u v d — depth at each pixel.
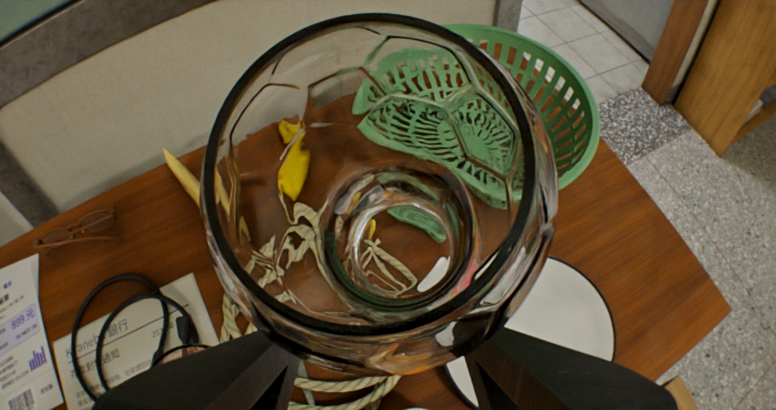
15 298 0.487
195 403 0.073
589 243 0.520
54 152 0.612
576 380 0.081
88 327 0.474
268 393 0.115
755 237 1.303
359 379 0.433
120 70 0.583
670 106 1.630
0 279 0.503
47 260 0.522
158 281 0.508
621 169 0.576
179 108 0.687
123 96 0.616
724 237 1.311
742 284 1.216
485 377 0.120
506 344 0.108
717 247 1.293
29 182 0.611
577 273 0.479
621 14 1.758
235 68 0.685
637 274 0.496
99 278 0.509
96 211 0.519
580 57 1.773
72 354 0.448
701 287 0.480
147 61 0.597
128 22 0.526
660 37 1.614
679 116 1.602
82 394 0.429
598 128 0.483
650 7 1.590
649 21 1.630
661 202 1.394
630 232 0.526
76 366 0.442
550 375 0.086
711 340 1.131
